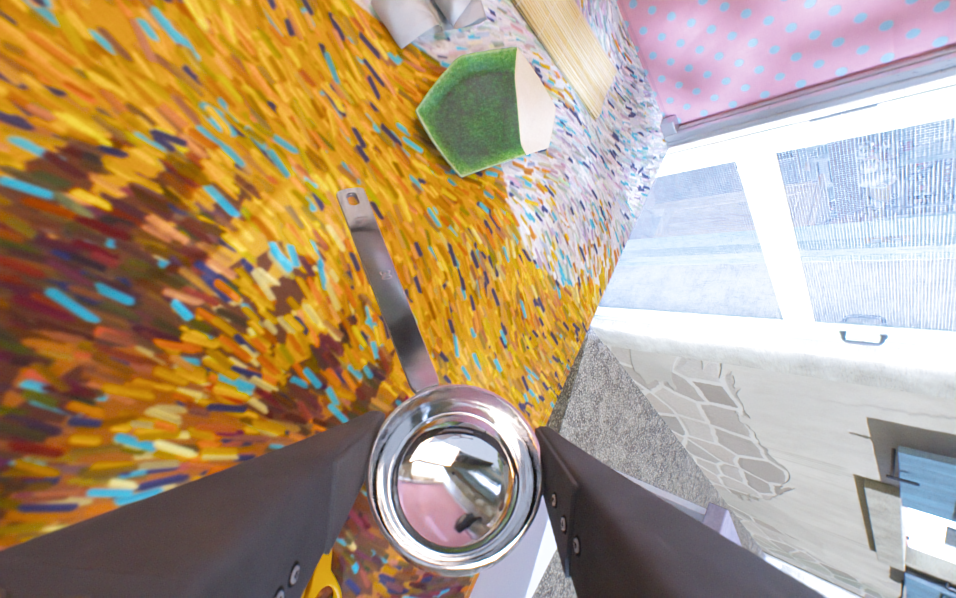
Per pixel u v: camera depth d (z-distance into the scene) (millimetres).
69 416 262
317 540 73
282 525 57
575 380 1912
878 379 1249
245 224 327
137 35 280
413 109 430
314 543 71
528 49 549
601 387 2066
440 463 122
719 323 1497
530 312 564
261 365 337
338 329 381
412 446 122
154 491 292
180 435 302
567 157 613
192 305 305
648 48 730
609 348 2101
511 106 512
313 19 359
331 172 373
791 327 1317
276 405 346
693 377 1886
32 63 248
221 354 318
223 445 320
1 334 242
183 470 303
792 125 830
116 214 275
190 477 306
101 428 273
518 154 514
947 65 534
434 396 120
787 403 1652
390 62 411
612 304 1793
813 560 3501
